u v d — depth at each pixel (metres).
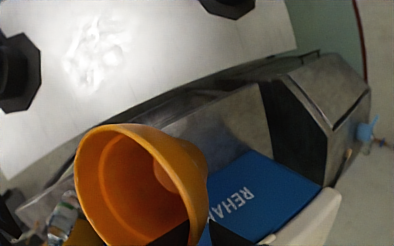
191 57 0.376
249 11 0.380
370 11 0.406
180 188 0.092
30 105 0.251
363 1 0.406
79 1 0.231
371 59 0.546
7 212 0.063
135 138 0.098
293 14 0.864
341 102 0.506
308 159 0.596
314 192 0.285
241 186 0.404
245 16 0.390
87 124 0.327
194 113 0.430
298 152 0.643
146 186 0.215
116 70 0.321
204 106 0.446
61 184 0.336
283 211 0.286
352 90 0.538
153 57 0.344
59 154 0.945
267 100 0.692
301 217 0.254
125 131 0.100
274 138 0.780
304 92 0.520
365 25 0.478
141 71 0.344
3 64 0.145
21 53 0.197
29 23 0.189
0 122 0.212
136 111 1.105
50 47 0.238
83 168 0.136
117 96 0.339
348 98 0.517
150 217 0.179
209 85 1.251
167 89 0.378
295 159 0.684
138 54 0.329
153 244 0.076
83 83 0.299
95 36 0.278
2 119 0.215
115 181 0.175
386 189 0.431
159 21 0.322
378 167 0.545
